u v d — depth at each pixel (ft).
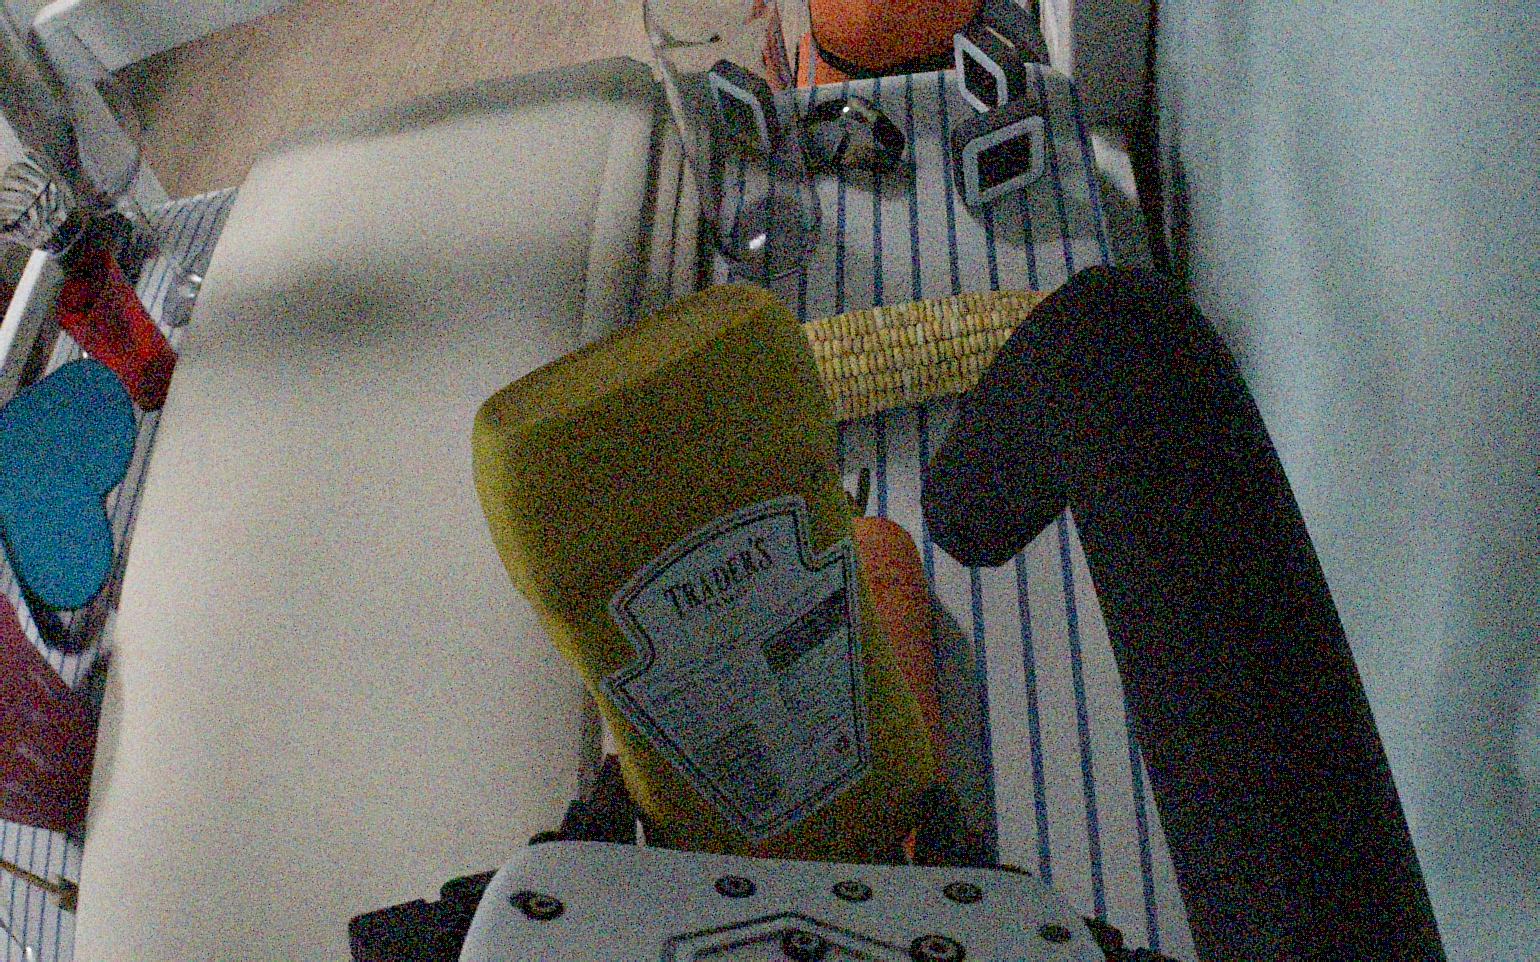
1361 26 1.084
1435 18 0.888
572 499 0.537
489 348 1.675
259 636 1.351
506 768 1.239
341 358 1.689
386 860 1.140
